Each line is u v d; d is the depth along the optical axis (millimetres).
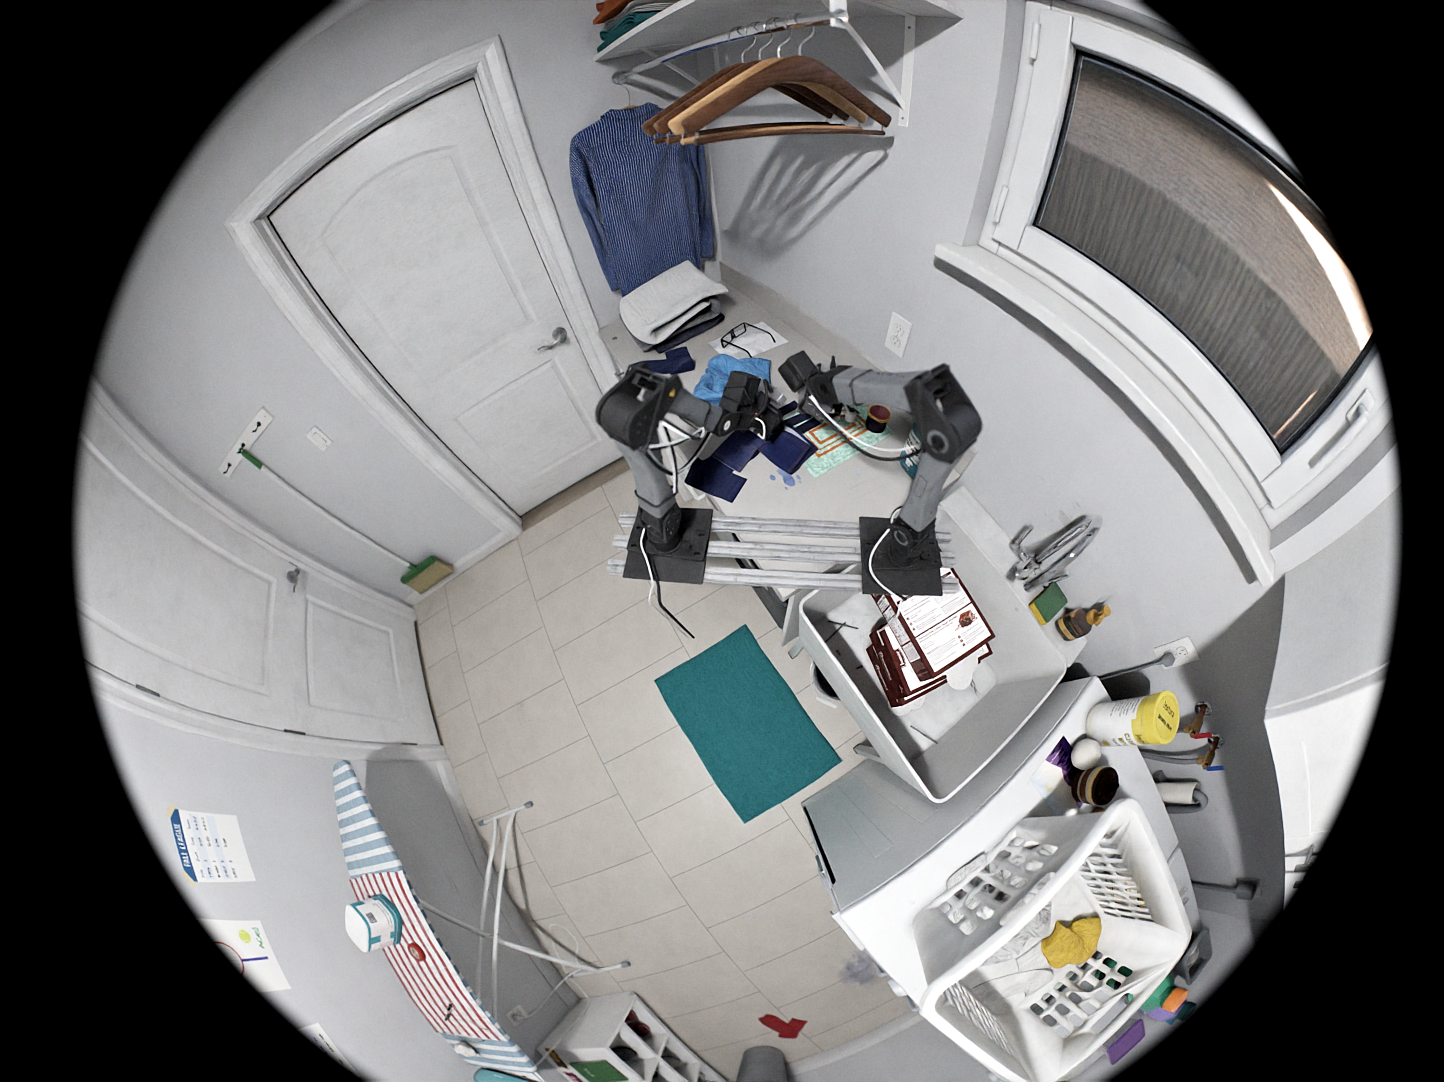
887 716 967
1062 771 503
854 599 1140
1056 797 479
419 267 818
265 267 345
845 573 866
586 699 1577
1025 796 499
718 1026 741
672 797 1359
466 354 1192
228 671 443
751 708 1517
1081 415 526
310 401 771
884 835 666
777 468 975
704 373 1174
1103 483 539
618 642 1697
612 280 1180
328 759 735
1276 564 187
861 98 356
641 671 1628
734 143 844
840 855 690
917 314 774
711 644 1666
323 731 786
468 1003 305
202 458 449
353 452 1039
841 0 150
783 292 1197
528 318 1249
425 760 1266
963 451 475
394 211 609
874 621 1102
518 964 770
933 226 575
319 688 877
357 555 1354
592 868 1196
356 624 1288
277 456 765
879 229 697
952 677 810
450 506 1580
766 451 971
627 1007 716
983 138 342
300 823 437
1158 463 402
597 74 555
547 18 304
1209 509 319
